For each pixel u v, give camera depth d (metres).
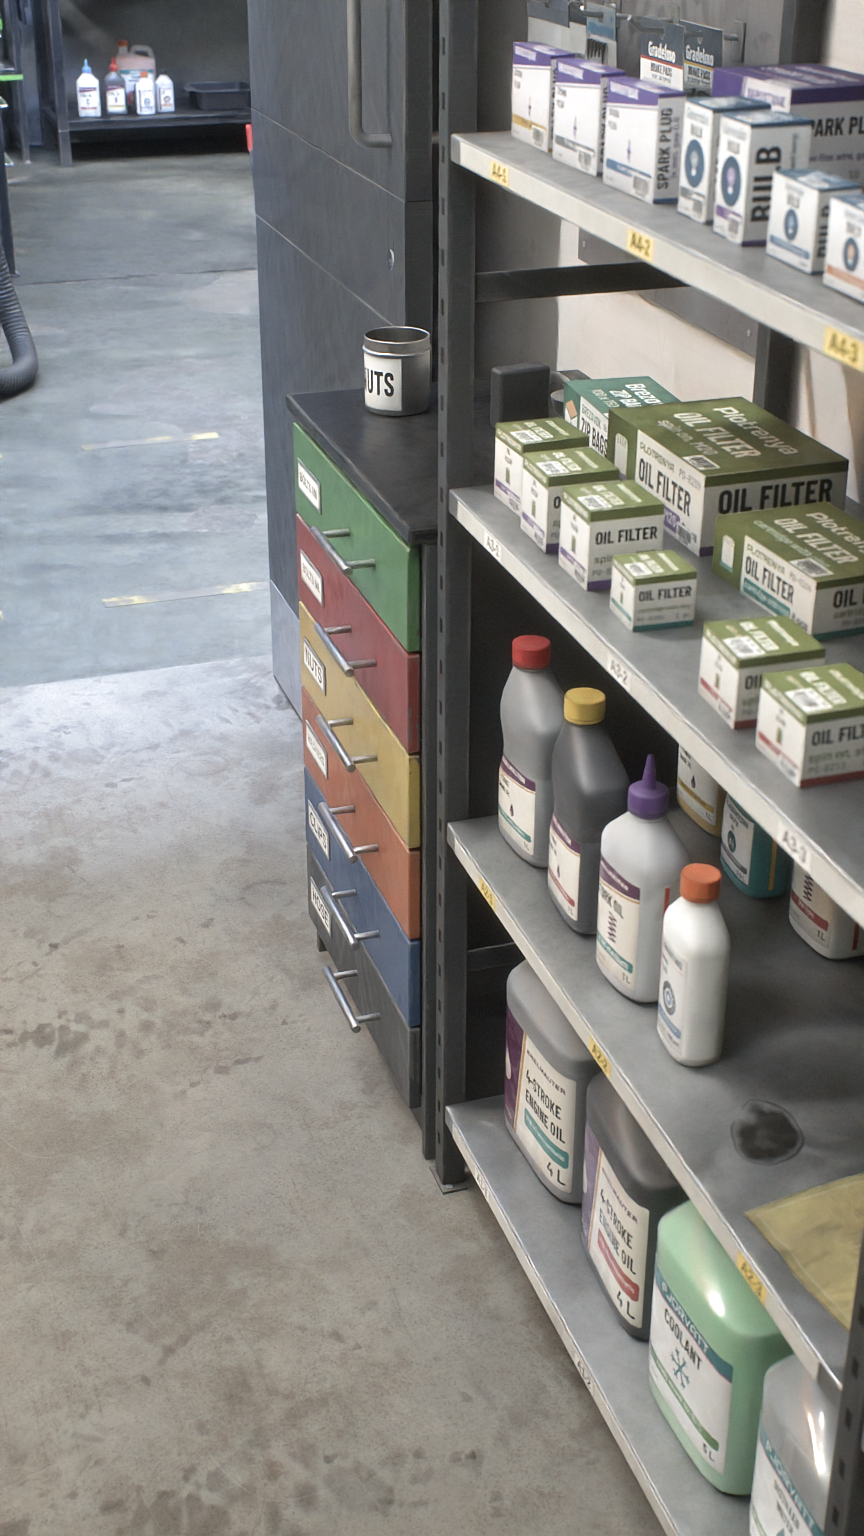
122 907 3.076
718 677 1.543
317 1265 2.336
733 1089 1.772
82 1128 2.572
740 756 1.484
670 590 1.691
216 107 9.185
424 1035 2.429
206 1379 2.169
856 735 1.432
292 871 3.180
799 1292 1.534
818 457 1.879
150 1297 2.286
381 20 2.591
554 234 2.722
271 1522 1.991
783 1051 1.825
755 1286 1.562
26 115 9.418
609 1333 2.054
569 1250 2.169
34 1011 2.816
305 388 3.270
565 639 2.241
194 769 3.506
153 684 3.835
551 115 1.769
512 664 2.100
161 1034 2.765
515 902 2.066
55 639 4.034
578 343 2.694
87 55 9.388
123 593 4.264
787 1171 1.668
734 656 1.507
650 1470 1.887
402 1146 2.541
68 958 2.943
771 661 1.507
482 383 2.625
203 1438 2.092
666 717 1.574
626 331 2.531
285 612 3.655
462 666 2.144
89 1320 2.251
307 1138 2.555
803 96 1.536
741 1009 1.888
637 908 1.844
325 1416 2.121
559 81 1.718
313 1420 2.115
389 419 2.476
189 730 3.650
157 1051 2.728
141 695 3.789
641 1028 1.858
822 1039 1.843
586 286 2.009
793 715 1.430
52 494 4.852
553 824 2.029
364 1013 2.657
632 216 1.525
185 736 3.627
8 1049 2.731
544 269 1.987
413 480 2.260
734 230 1.432
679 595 1.696
